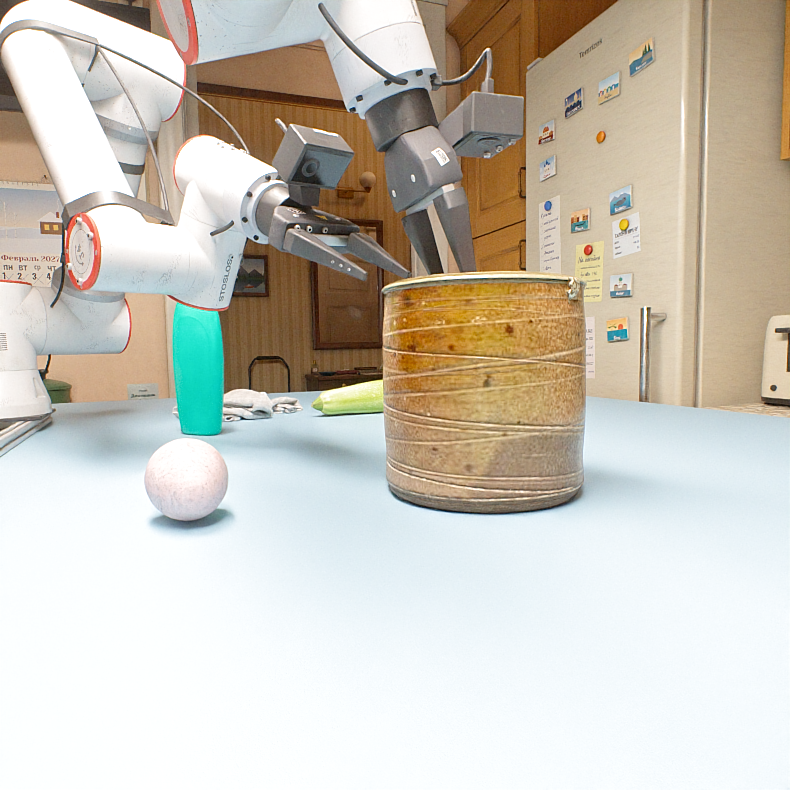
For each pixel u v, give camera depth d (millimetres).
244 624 276
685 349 1298
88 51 800
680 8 1246
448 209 456
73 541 401
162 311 1960
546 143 1697
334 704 213
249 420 1048
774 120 1339
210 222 681
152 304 1948
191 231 687
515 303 425
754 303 1359
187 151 681
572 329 447
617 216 1447
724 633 258
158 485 416
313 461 663
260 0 379
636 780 173
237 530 418
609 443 742
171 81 833
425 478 455
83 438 871
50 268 1834
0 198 1776
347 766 181
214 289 720
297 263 4339
